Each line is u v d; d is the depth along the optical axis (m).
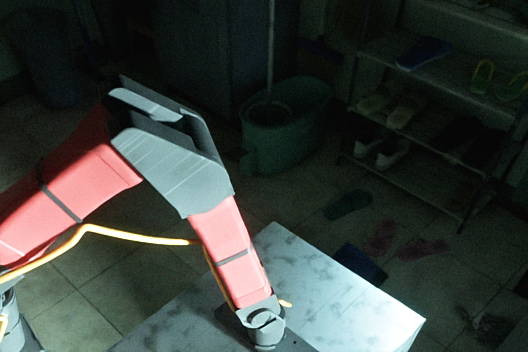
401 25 1.814
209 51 2.023
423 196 1.912
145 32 2.434
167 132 0.399
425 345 1.616
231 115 2.198
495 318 1.668
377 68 1.999
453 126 1.782
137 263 1.862
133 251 1.900
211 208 0.462
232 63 2.005
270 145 1.980
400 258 1.814
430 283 1.762
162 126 0.400
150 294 1.775
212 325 0.801
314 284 0.843
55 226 0.450
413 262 1.821
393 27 1.805
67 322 1.716
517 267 1.791
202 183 0.433
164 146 0.390
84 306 1.754
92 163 0.403
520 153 1.781
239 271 0.588
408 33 1.776
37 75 2.296
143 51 2.772
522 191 1.862
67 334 1.687
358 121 2.241
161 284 1.800
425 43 1.702
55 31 2.142
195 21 1.972
